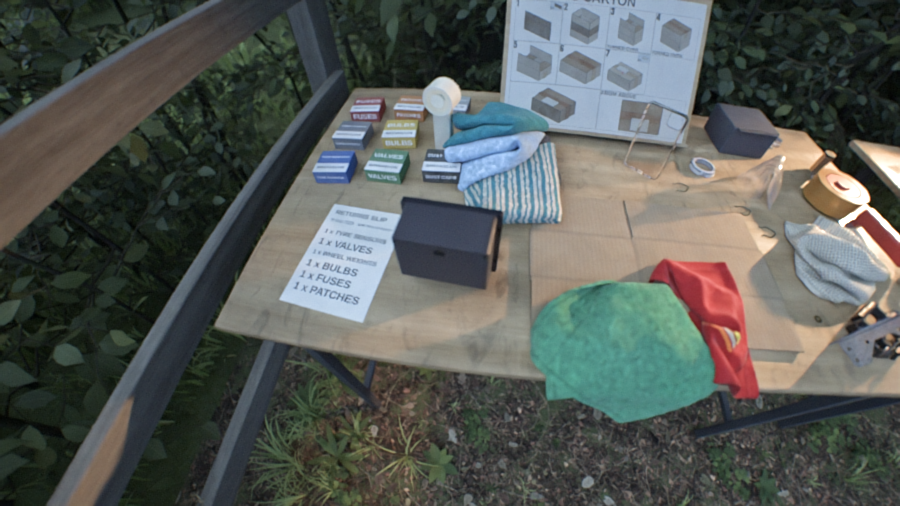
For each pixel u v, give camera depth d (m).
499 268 0.533
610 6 0.625
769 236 0.561
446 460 0.975
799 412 0.638
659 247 0.542
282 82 1.214
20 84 0.641
